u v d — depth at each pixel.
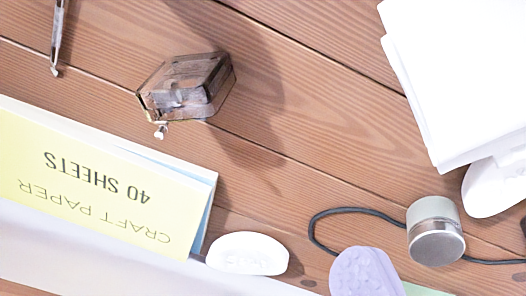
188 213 0.375
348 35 0.258
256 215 0.402
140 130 0.335
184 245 0.415
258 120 0.315
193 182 0.352
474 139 0.221
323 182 0.358
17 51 0.292
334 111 0.302
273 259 0.407
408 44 0.194
